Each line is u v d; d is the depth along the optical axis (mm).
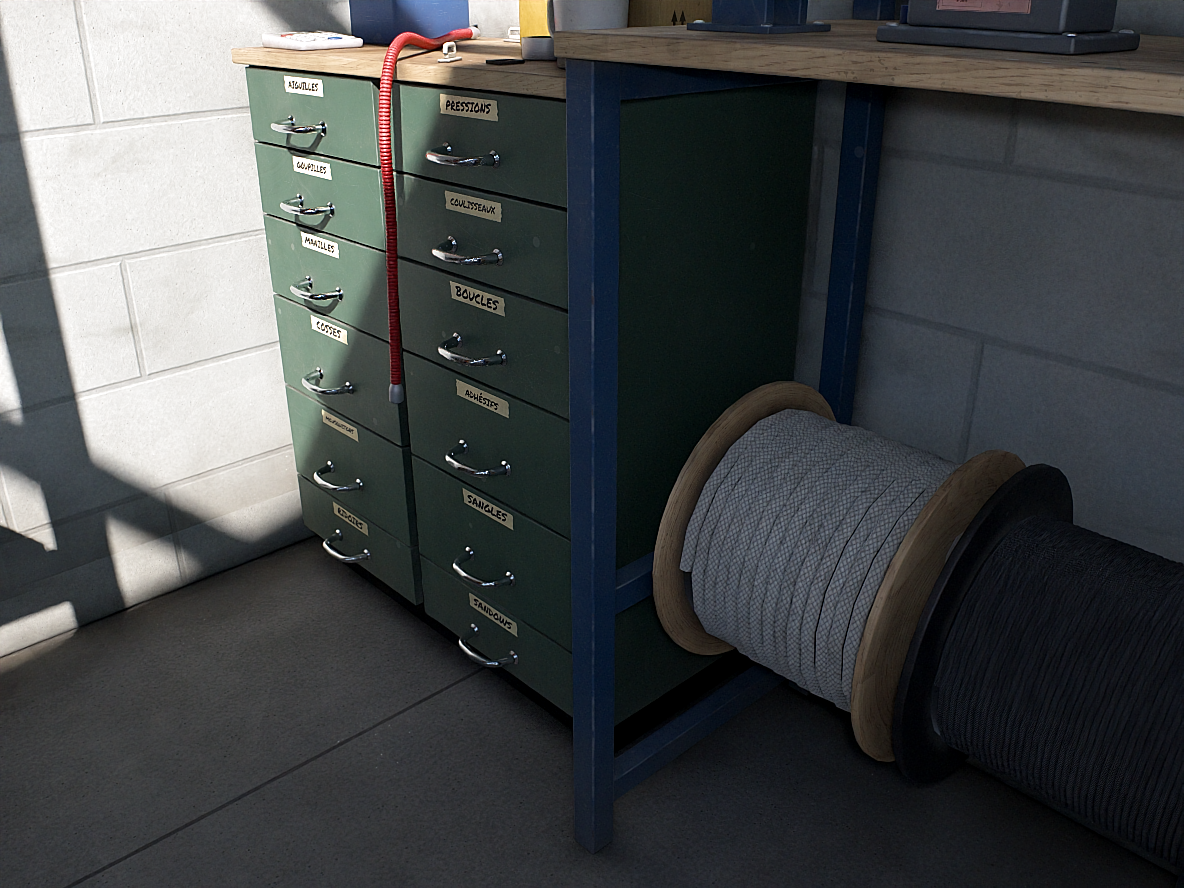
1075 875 1212
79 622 1684
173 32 1500
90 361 1568
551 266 1125
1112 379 1098
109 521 1669
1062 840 1263
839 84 1238
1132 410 1092
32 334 1494
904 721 927
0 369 1477
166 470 1713
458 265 1254
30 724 1465
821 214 1314
